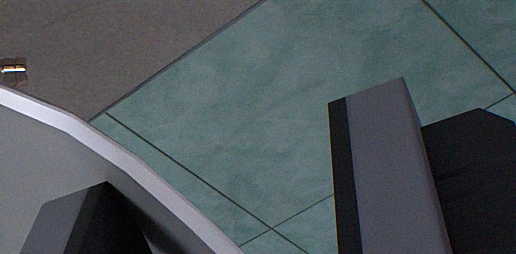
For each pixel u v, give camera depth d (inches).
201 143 61.27
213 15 14.43
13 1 14.17
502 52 56.69
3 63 13.06
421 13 54.58
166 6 14.29
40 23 14.46
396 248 2.81
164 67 15.13
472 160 3.40
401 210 2.97
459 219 3.12
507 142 3.41
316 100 58.97
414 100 59.15
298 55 56.49
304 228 67.24
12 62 13.08
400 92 3.70
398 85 3.77
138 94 58.29
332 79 57.83
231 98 58.69
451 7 54.34
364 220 3.02
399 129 3.44
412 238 2.82
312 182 64.01
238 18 14.49
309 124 60.35
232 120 59.96
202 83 57.81
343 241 2.96
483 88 58.61
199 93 58.35
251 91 58.34
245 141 61.24
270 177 63.58
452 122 3.71
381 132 3.48
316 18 54.65
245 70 57.18
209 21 14.50
